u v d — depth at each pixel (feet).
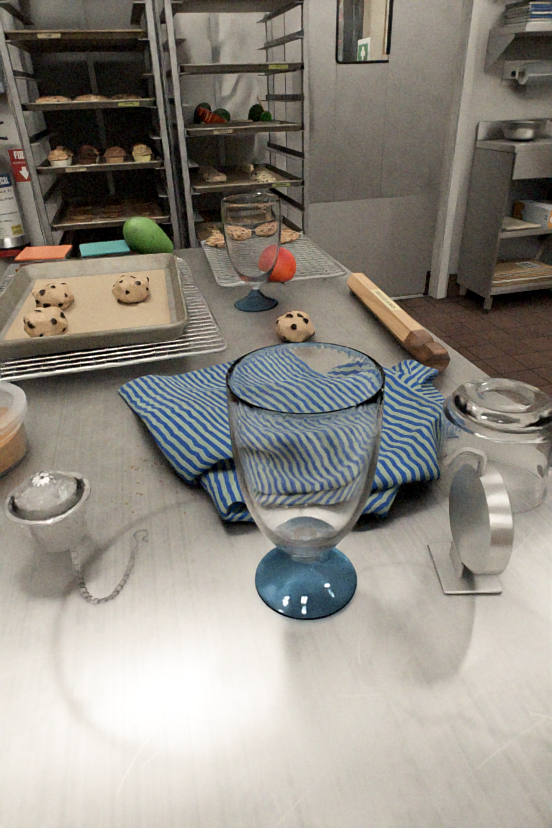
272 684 0.941
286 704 0.910
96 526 1.301
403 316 2.179
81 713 0.908
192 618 1.064
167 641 1.021
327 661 0.976
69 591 1.132
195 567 1.179
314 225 10.184
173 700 0.922
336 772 0.818
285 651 0.996
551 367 8.451
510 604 1.071
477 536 1.005
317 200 9.976
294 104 9.104
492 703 0.901
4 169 7.940
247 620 1.056
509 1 8.951
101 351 2.038
